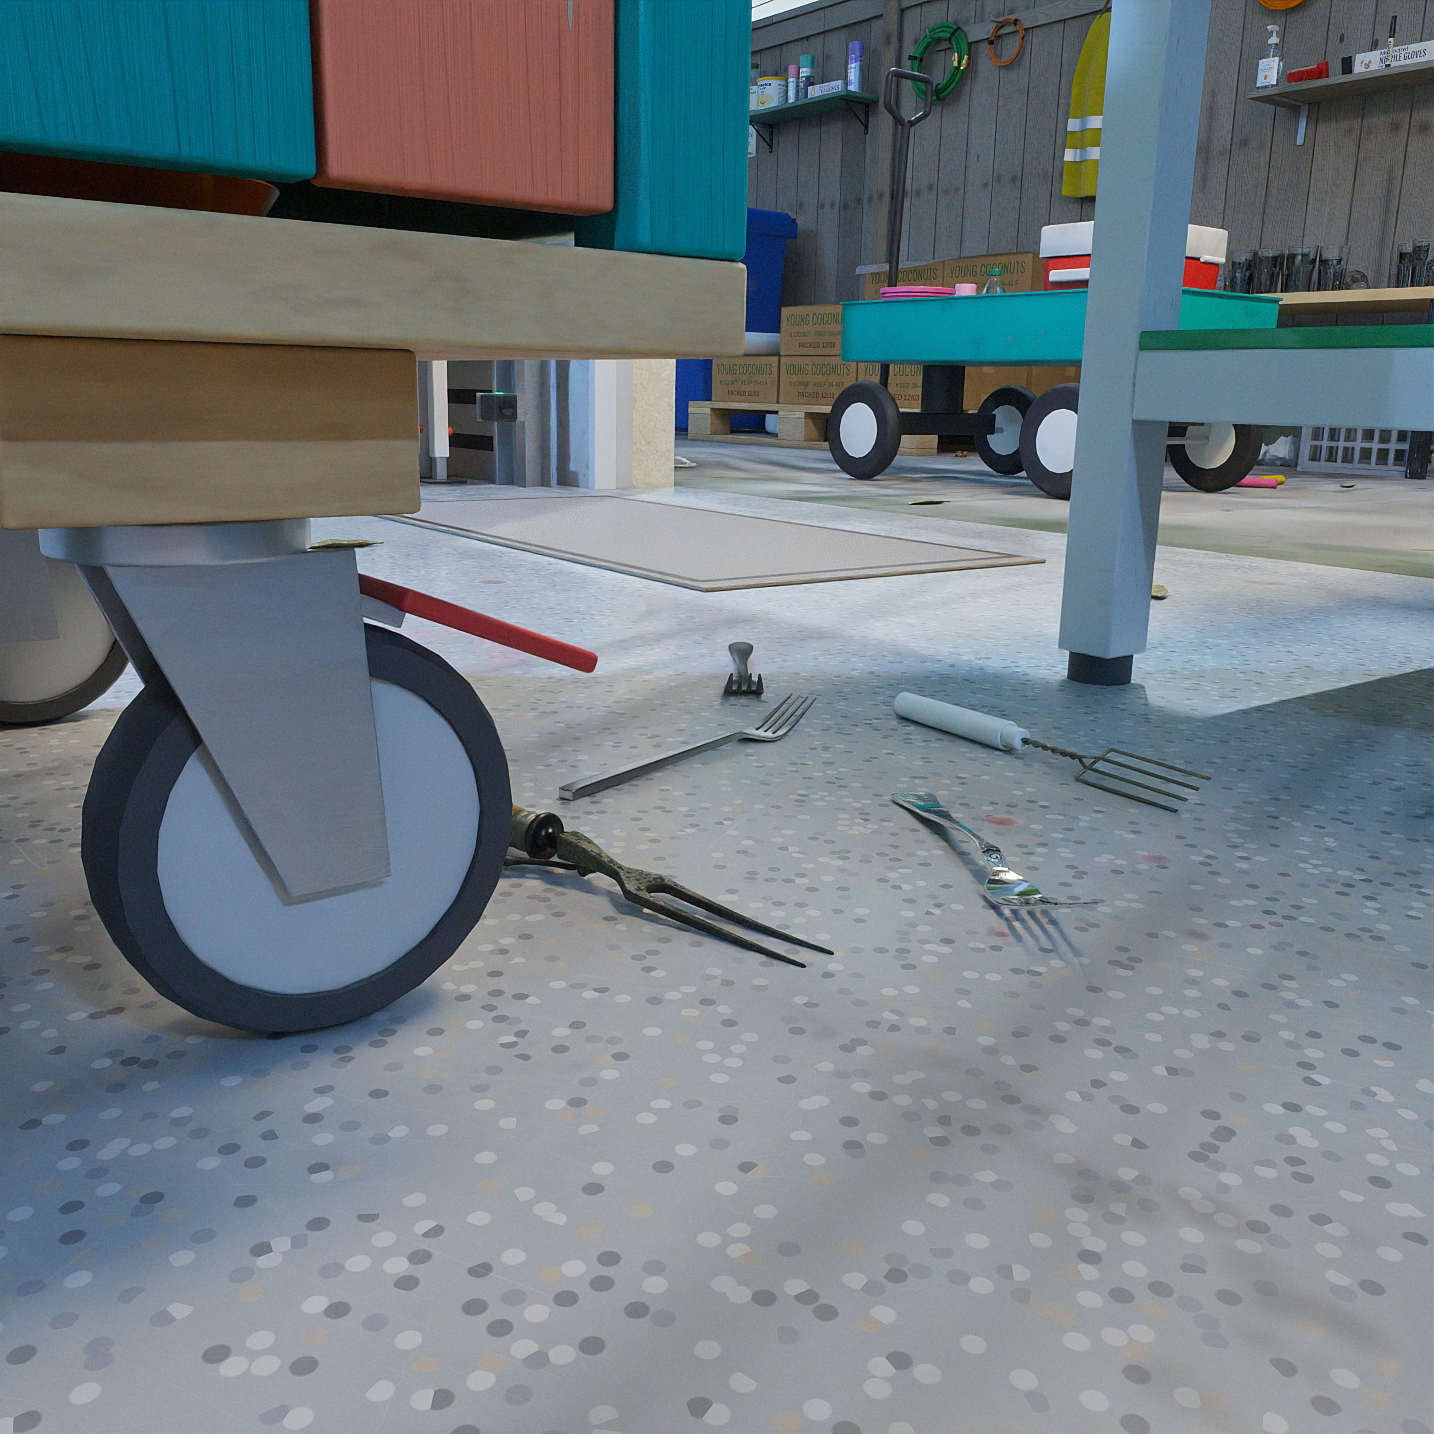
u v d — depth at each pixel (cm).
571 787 63.1
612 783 65.0
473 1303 28.4
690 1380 26.3
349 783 37.7
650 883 50.5
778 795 64.5
